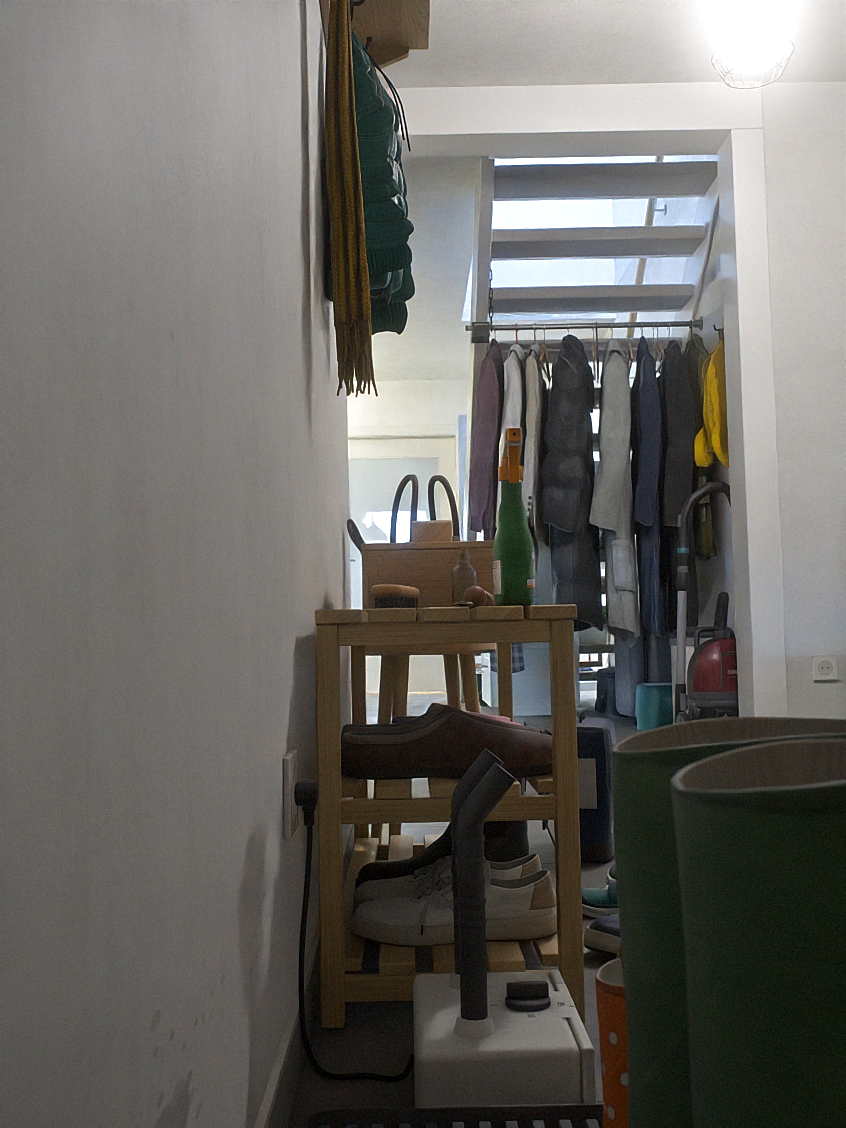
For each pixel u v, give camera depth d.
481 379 5.090
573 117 4.164
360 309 1.690
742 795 0.389
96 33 0.523
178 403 0.695
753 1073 0.385
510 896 1.491
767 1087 0.382
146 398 0.609
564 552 5.038
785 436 4.103
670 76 4.124
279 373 1.267
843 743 0.479
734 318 4.170
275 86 1.286
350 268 1.682
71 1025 0.454
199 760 0.740
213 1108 0.765
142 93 0.615
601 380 5.339
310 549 1.627
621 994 0.733
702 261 5.224
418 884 1.614
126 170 0.575
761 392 4.099
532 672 6.515
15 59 0.411
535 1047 1.102
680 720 4.457
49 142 0.449
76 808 0.467
